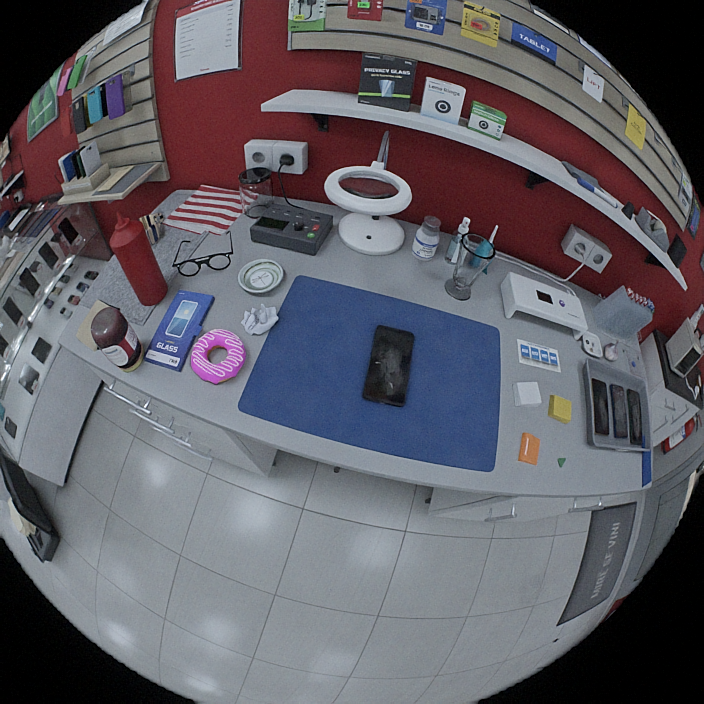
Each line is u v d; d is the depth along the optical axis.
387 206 0.438
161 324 0.582
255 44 0.447
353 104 0.477
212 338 0.547
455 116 0.451
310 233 0.694
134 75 0.470
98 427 1.279
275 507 1.201
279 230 0.701
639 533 0.863
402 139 0.625
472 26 0.248
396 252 0.747
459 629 0.835
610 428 0.505
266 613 0.901
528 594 0.893
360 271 0.703
